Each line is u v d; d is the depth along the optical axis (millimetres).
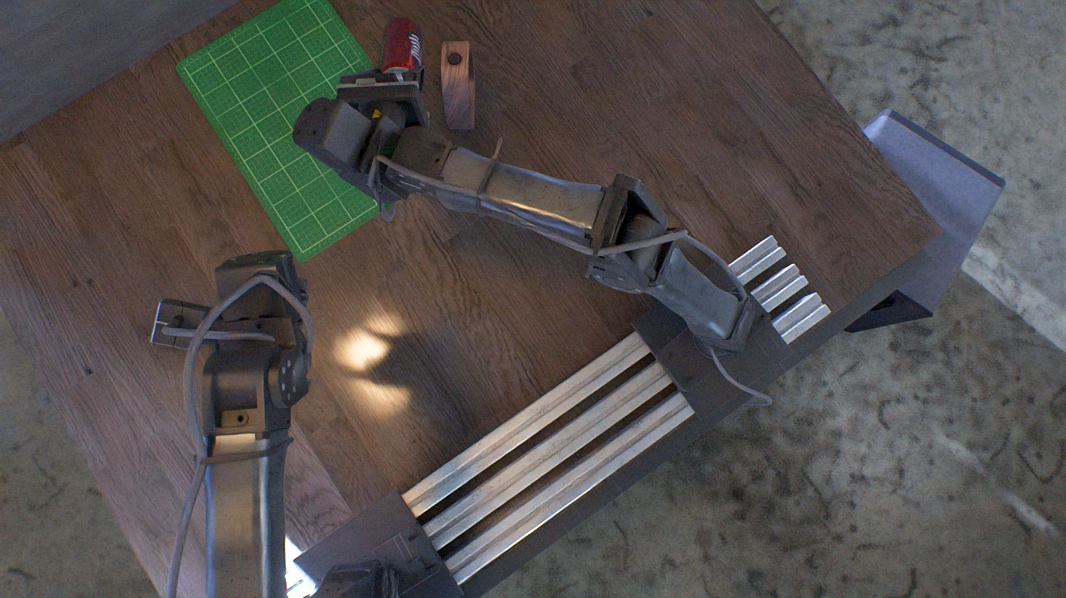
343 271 1015
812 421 1722
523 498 956
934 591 1647
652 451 974
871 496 1688
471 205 630
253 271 522
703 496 1684
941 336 1768
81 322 995
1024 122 1889
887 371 1749
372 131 659
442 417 976
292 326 521
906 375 1748
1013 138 1879
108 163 1043
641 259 635
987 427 1725
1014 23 1948
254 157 1044
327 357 990
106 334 992
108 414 970
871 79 1906
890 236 1037
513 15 1100
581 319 1006
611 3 1106
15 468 1673
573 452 930
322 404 977
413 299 1008
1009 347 1765
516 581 1640
